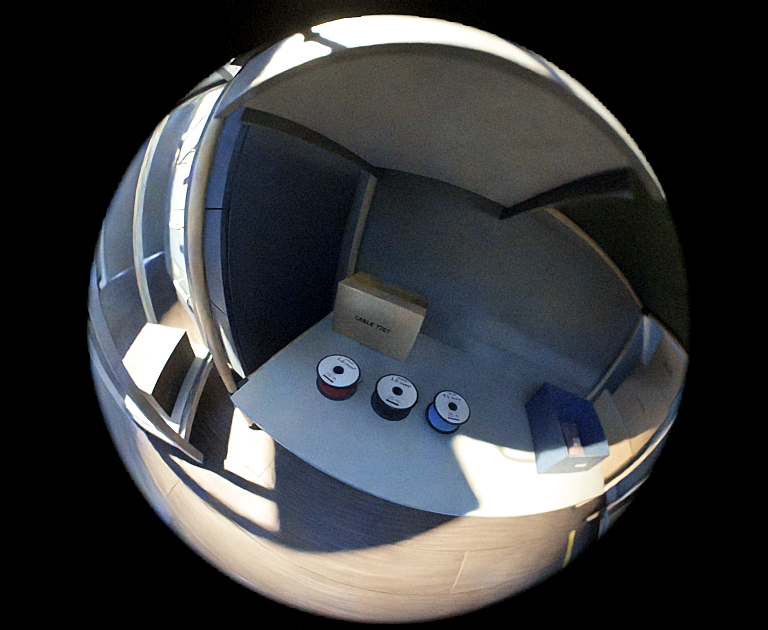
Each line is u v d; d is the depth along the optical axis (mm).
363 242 692
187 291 441
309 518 253
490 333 679
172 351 240
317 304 731
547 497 209
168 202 389
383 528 277
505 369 717
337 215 587
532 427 421
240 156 176
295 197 377
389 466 296
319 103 101
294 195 370
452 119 107
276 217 357
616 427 278
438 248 616
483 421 439
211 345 232
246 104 58
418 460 319
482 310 655
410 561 184
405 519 309
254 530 151
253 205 278
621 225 140
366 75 55
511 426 434
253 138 170
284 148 252
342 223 641
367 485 253
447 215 556
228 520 131
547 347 609
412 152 242
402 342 539
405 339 532
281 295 504
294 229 436
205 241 267
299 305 614
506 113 62
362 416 382
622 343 413
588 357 535
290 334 623
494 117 76
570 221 356
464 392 524
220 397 424
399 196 575
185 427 203
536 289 547
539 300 557
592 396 528
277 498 267
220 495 181
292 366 434
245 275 347
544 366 644
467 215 534
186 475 150
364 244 694
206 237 260
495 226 517
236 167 187
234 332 369
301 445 282
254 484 269
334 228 611
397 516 315
